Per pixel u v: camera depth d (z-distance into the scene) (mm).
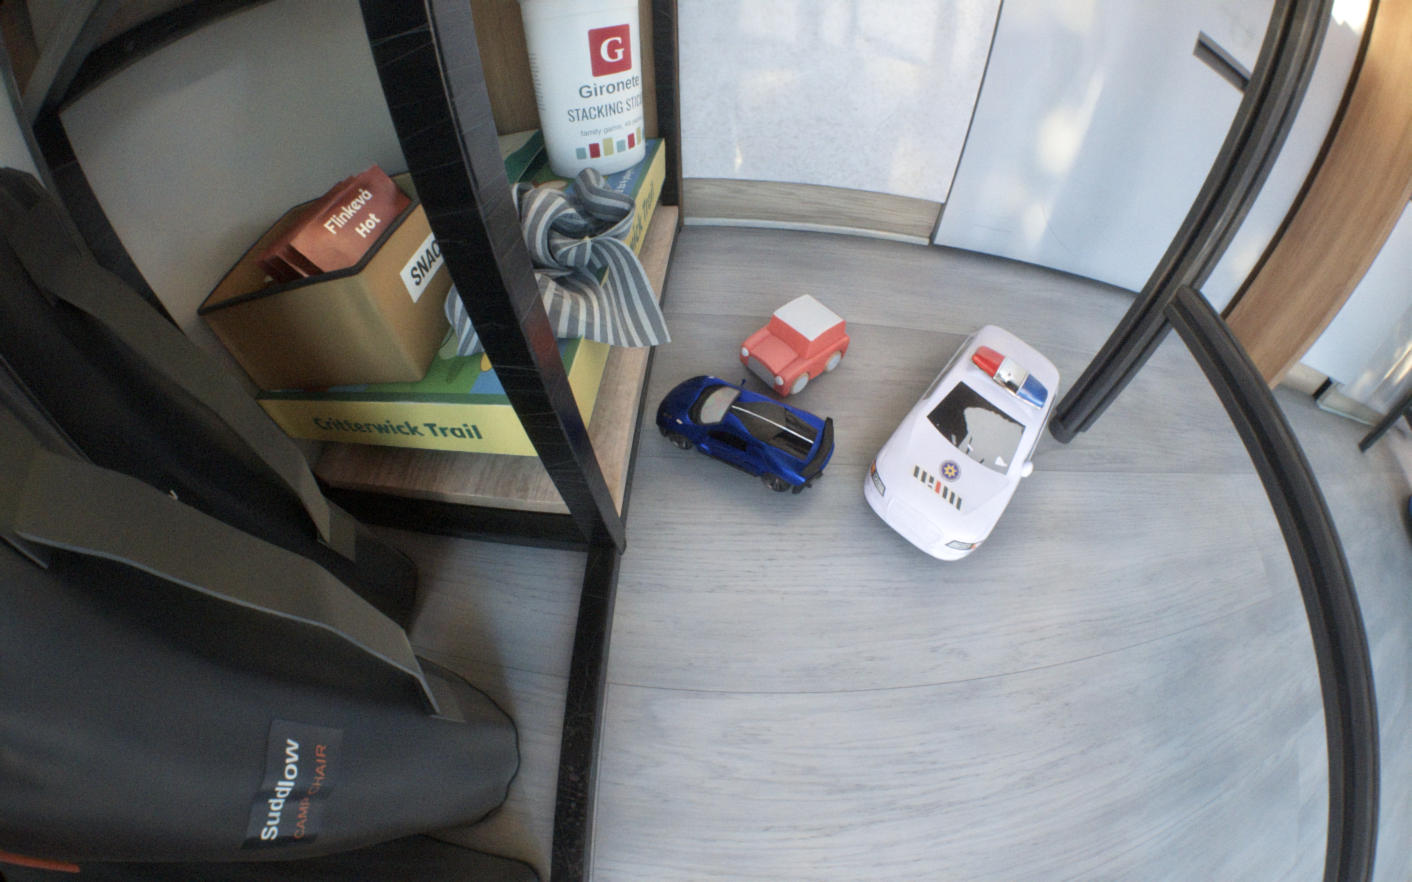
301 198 260
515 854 204
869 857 208
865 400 421
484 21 345
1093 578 313
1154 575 308
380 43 65
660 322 303
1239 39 173
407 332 218
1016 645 287
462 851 185
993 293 536
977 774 235
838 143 478
